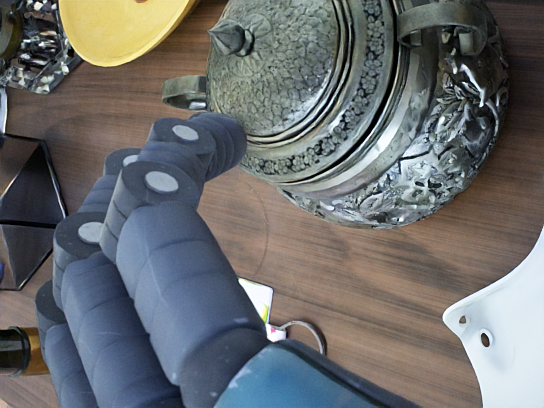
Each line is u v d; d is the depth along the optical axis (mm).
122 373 120
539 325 272
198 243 117
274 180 272
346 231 358
